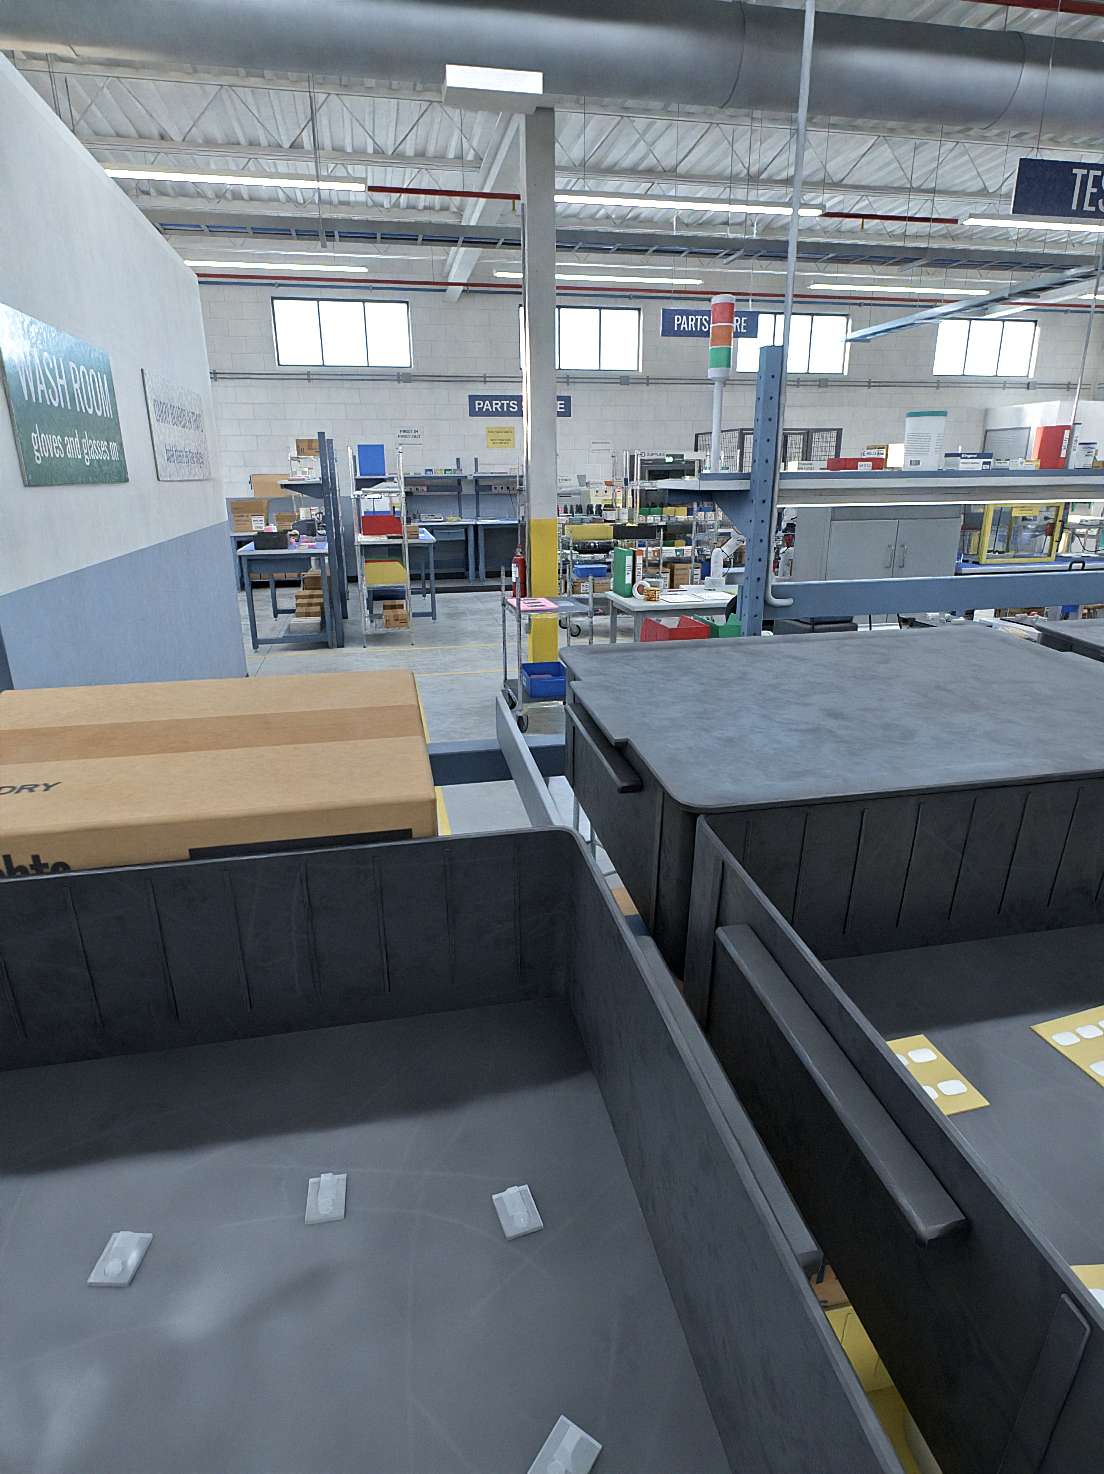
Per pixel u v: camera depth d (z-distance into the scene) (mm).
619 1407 247
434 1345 263
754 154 8285
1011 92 4166
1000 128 4389
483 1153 331
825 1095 257
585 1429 242
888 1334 258
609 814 547
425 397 11446
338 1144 335
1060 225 7298
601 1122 346
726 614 4529
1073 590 2503
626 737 474
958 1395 226
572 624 7856
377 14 3517
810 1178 302
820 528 5099
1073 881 465
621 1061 321
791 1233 212
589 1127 343
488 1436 240
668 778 422
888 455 9496
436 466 11752
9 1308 273
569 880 389
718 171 8863
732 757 451
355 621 8854
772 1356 198
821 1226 297
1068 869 460
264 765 397
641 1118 298
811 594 2328
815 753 456
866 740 475
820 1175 295
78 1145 333
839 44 3906
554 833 383
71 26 3377
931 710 523
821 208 6812
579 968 386
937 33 4005
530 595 6197
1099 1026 400
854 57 3944
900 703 535
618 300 11575
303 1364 258
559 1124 344
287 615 9267
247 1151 331
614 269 11442
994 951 456
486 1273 285
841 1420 167
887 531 5059
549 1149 333
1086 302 12996
